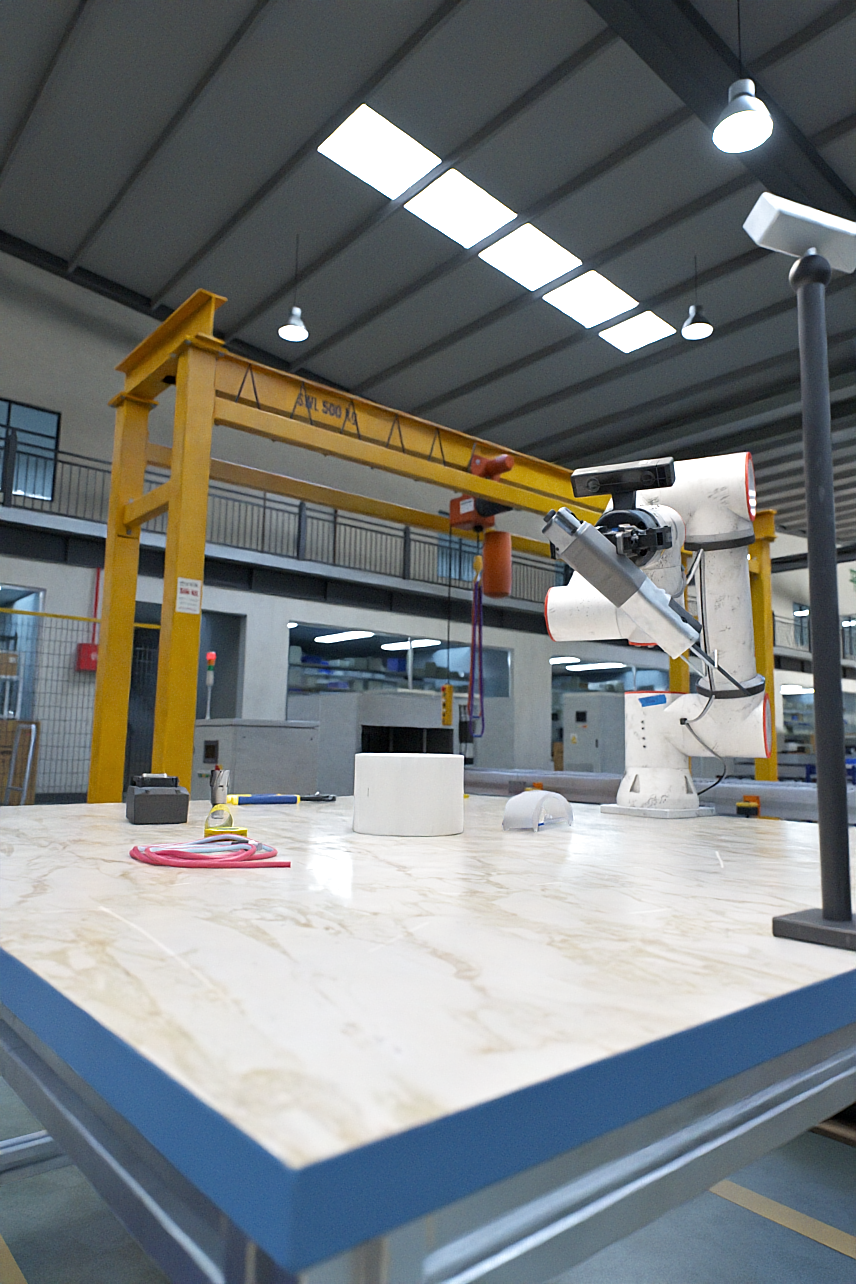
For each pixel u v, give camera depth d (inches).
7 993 18.00
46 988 16.10
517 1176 11.87
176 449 169.39
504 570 247.20
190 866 30.89
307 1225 9.25
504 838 43.14
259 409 196.85
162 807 47.02
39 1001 16.34
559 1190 12.99
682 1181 14.32
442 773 44.09
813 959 19.00
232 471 215.07
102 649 191.20
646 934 21.25
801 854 38.77
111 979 16.32
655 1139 13.94
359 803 44.51
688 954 19.24
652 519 40.81
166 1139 11.62
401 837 42.67
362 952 18.84
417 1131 10.33
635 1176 13.80
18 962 17.67
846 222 24.05
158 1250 12.32
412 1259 10.59
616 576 34.89
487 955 18.78
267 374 205.04
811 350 23.03
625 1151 13.42
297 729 223.91
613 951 19.39
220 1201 10.34
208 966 17.41
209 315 170.33
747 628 57.06
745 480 53.72
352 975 16.94
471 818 54.89
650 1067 13.40
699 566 55.91
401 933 20.82
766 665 308.70
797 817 151.54
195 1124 11.03
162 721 160.82
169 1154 11.51
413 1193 10.21
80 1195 65.24
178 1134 11.37
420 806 43.36
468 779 219.33
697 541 56.08
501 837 43.60
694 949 19.74
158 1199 12.83
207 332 170.22
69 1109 15.89
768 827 52.51
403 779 43.45
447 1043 13.16
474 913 23.51
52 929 20.51
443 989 16.09
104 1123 15.33
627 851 38.62
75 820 48.29
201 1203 11.49
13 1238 59.46
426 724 270.72
